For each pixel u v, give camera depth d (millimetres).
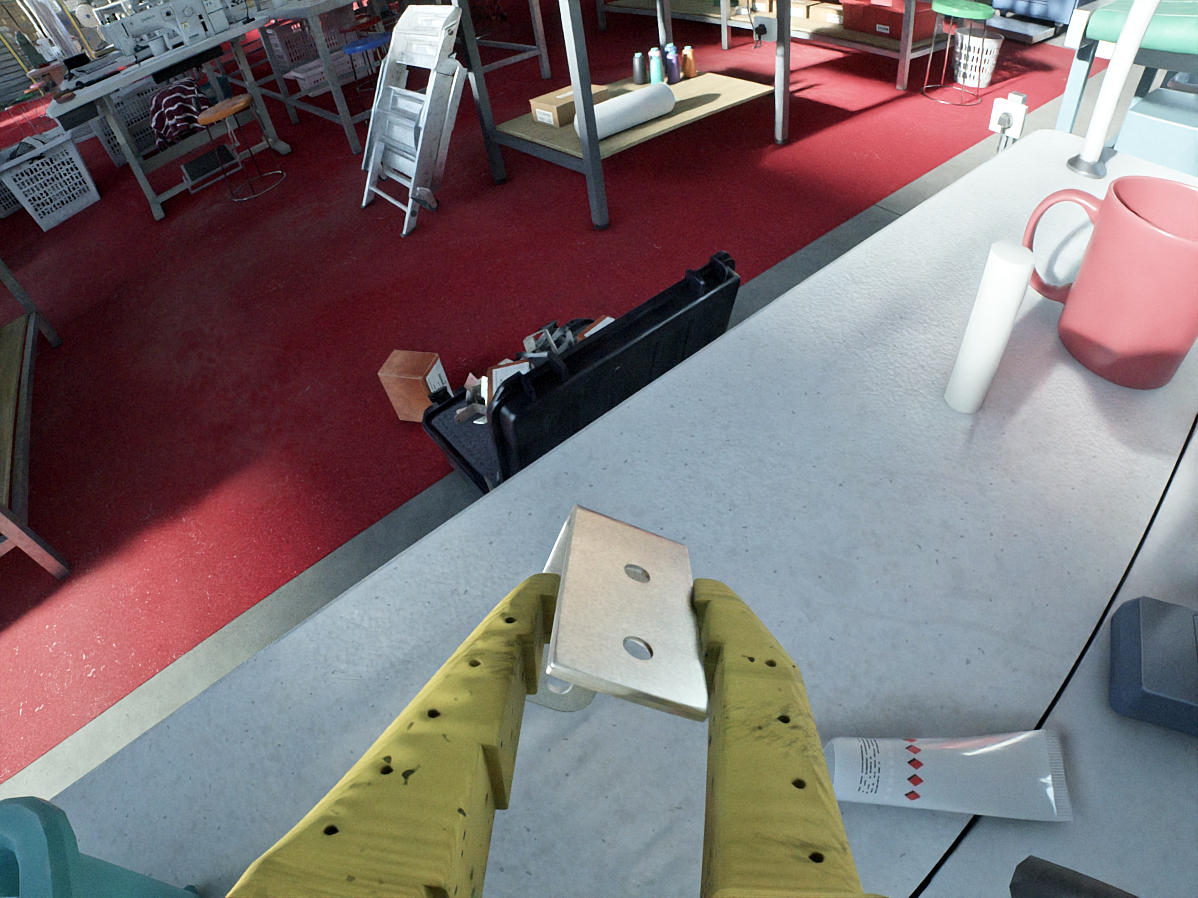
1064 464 275
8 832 129
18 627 1193
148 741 235
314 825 59
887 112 2499
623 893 186
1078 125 2359
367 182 2349
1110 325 288
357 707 241
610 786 211
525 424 807
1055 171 484
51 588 1264
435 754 70
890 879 175
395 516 1295
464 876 61
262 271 2163
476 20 4345
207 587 1222
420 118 1954
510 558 283
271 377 1692
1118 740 187
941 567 250
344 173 2721
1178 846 161
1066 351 327
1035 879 104
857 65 3019
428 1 6097
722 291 926
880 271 396
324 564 1232
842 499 281
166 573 1259
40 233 3340
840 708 219
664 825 200
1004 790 177
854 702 219
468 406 1250
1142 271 258
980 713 207
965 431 297
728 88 2198
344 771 223
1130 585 227
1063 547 246
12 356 1727
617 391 920
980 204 448
